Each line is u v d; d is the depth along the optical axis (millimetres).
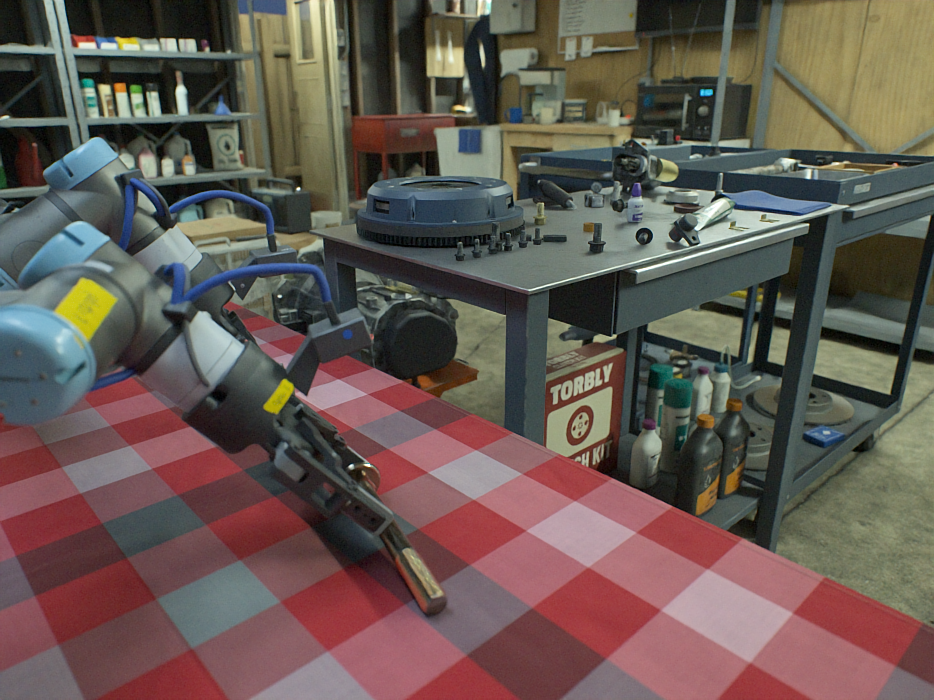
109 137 4818
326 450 504
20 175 4243
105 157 602
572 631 449
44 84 4386
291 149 6903
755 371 2413
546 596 481
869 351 2979
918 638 441
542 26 4480
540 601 476
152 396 808
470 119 5951
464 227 976
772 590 485
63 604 477
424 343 1672
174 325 464
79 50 4083
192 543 541
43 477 637
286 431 490
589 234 1068
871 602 472
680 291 1012
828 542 1716
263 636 447
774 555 521
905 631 447
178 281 462
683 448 1439
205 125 5227
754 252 1137
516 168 4371
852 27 3149
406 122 5692
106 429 729
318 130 6174
